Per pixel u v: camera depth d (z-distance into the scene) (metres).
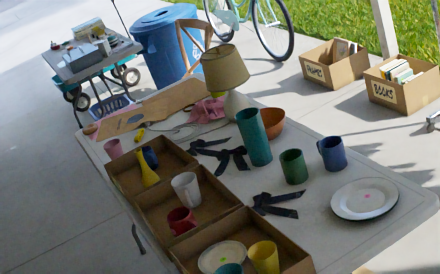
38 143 5.090
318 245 1.607
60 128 5.237
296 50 5.081
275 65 4.919
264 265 1.490
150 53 4.575
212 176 2.000
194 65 3.830
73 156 4.579
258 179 2.013
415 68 3.730
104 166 2.312
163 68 4.607
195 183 1.940
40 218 3.840
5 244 3.670
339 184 1.832
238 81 2.326
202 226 1.749
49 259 3.352
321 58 4.506
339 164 1.884
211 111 2.577
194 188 1.939
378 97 3.721
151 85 5.450
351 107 3.845
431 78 3.501
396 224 1.571
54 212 3.853
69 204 3.888
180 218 1.854
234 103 2.407
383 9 3.867
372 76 3.669
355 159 1.927
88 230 3.514
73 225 3.622
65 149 4.760
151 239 1.892
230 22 5.468
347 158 1.949
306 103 4.107
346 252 1.542
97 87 5.938
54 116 5.589
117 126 2.829
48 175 4.414
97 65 3.928
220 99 2.637
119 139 2.452
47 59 4.590
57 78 5.596
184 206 1.827
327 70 4.091
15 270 3.352
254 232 1.746
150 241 1.885
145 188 2.049
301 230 1.691
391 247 2.552
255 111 2.055
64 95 5.682
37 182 4.366
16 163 4.848
